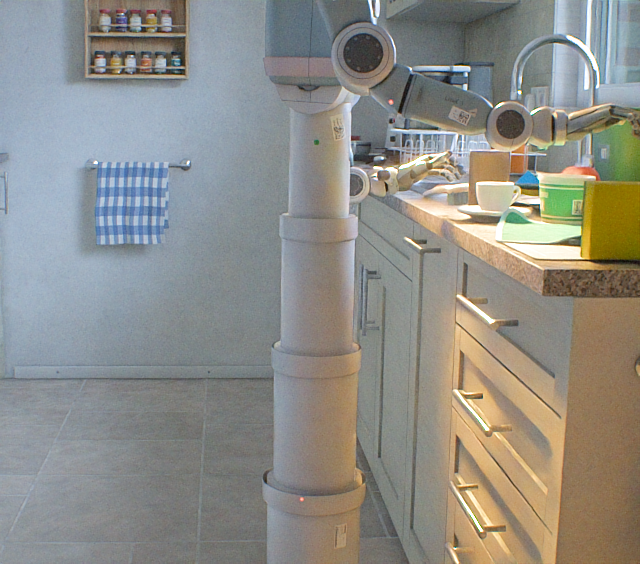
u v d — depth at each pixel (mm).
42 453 3184
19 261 3999
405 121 3145
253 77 3977
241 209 4059
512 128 1244
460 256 1674
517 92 2306
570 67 2942
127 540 2550
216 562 2440
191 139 3992
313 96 1412
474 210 1659
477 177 1706
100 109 3935
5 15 3835
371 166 3231
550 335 1235
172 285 4080
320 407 1492
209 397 3871
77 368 4083
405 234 2223
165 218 3981
